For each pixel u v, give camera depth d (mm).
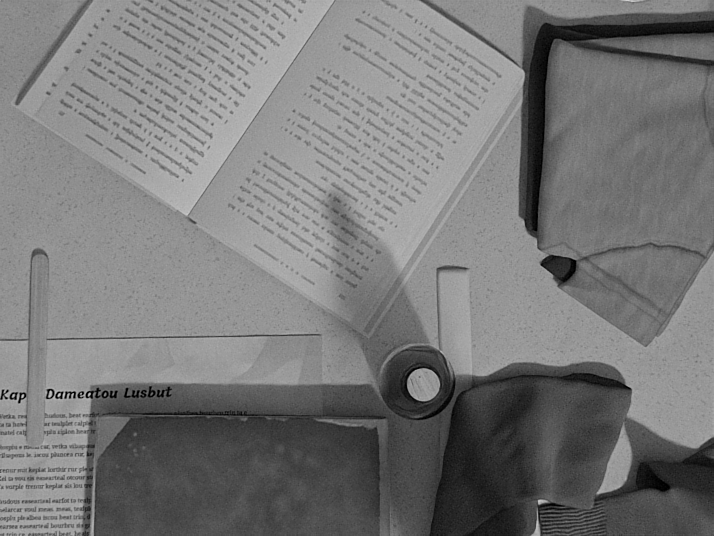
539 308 472
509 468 446
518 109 485
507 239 476
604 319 466
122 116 466
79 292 473
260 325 471
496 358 469
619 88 466
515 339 470
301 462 444
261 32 472
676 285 466
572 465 453
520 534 447
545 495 431
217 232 464
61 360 468
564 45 459
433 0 492
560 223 459
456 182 477
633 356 469
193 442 446
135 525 440
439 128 474
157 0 479
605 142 464
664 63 463
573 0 492
